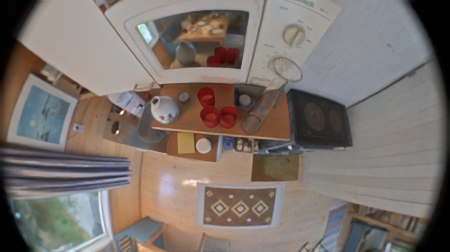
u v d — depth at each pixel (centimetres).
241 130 33.2
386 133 29.0
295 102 70.5
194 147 78.6
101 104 78.4
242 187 152.2
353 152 64.7
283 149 114.2
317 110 68.9
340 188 72.2
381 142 33.6
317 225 122.4
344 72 40.8
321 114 68.0
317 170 119.0
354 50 24.2
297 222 130.0
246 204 145.0
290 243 118.0
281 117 34.0
